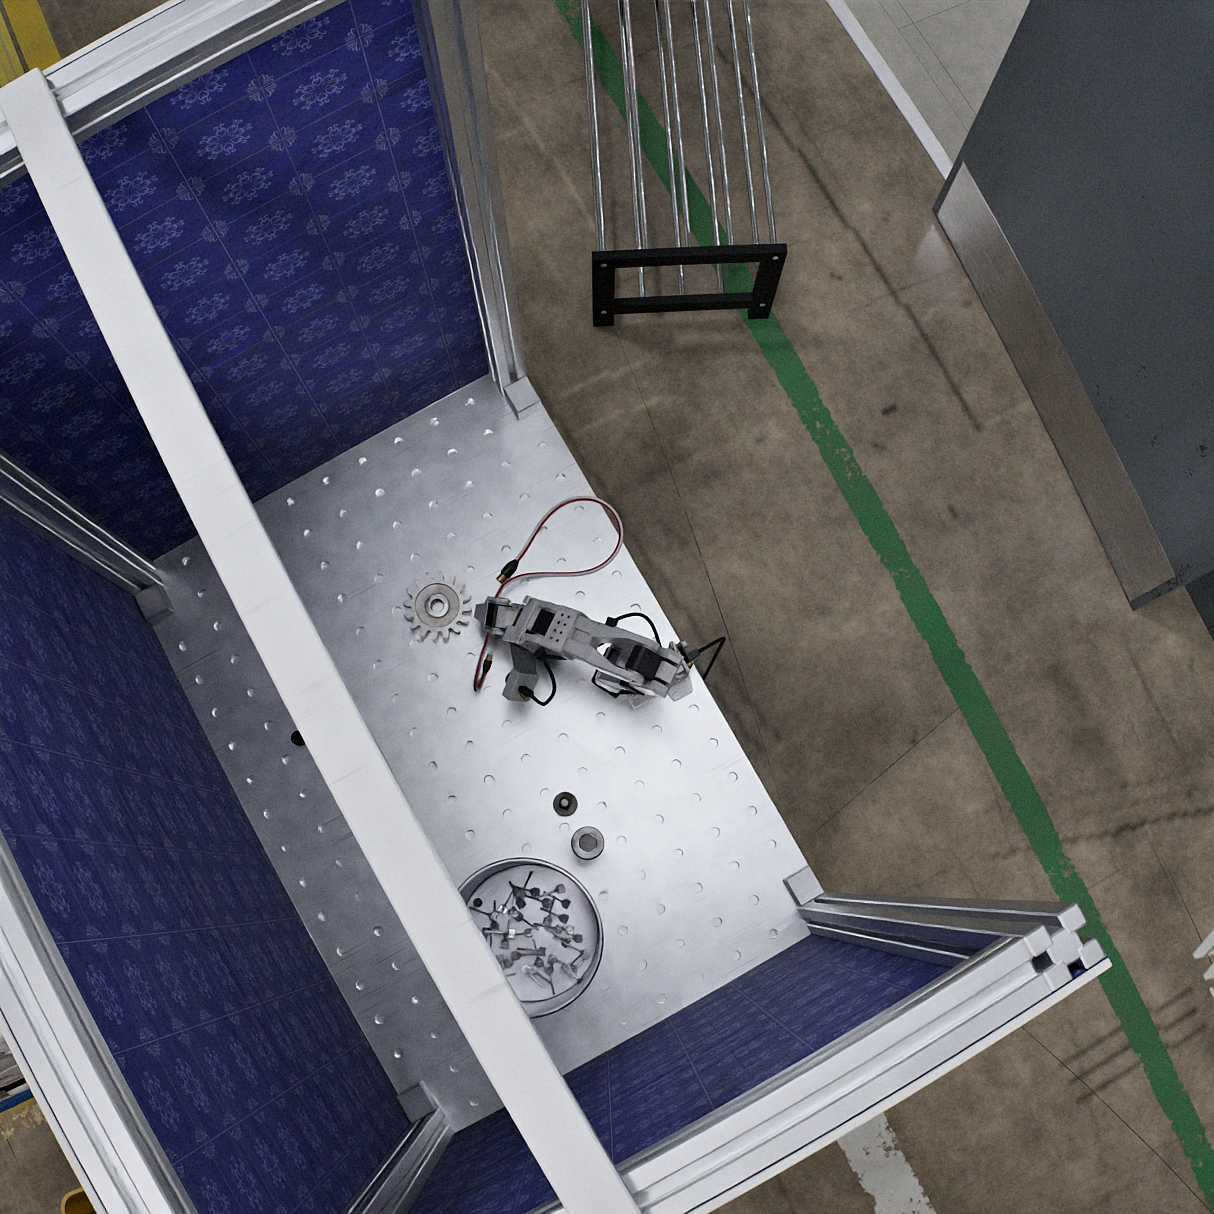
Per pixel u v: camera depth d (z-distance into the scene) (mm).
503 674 1926
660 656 1682
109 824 1279
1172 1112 2558
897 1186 2546
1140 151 2013
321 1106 1439
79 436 1501
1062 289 2469
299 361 1638
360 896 1886
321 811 1895
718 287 2778
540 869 1867
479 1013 821
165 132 1099
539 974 1829
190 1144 1022
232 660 1941
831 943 1652
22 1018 837
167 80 977
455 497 1970
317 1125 1383
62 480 1573
